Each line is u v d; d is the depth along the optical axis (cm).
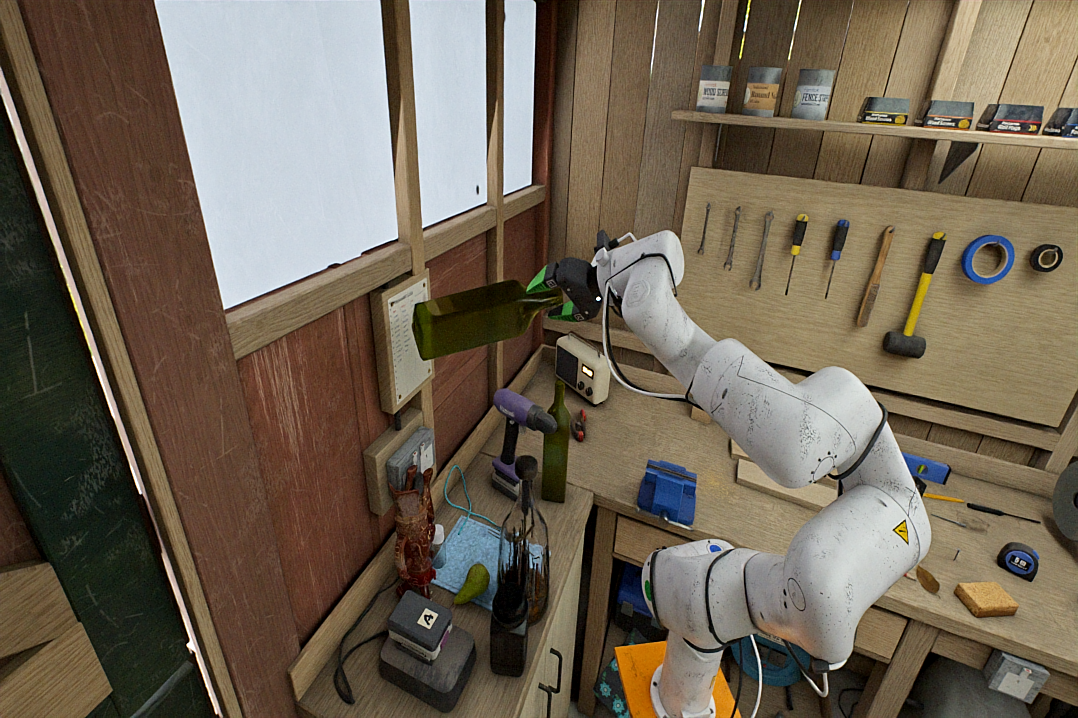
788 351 164.2
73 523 53.7
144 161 52.3
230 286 73.2
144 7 50.1
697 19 147.9
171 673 67.9
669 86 156.9
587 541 236.6
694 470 150.6
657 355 72.8
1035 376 139.7
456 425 146.3
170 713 68.7
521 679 94.4
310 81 81.2
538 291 86.4
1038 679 107.1
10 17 41.1
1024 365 139.8
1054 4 118.3
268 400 78.4
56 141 45.2
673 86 156.5
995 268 135.1
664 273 67.4
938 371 148.8
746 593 61.6
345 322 92.9
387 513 117.6
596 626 161.8
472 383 152.6
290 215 81.6
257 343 70.6
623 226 178.1
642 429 167.7
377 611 104.9
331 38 84.0
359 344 97.8
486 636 101.4
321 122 84.8
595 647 165.5
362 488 106.3
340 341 92.3
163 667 66.6
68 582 54.2
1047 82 123.1
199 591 66.9
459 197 134.8
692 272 168.0
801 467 47.5
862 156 143.2
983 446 155.9
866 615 122.0
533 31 165.1
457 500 134.2
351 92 90.5
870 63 135.5
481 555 118.4
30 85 42.9
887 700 127.8
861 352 155.5
